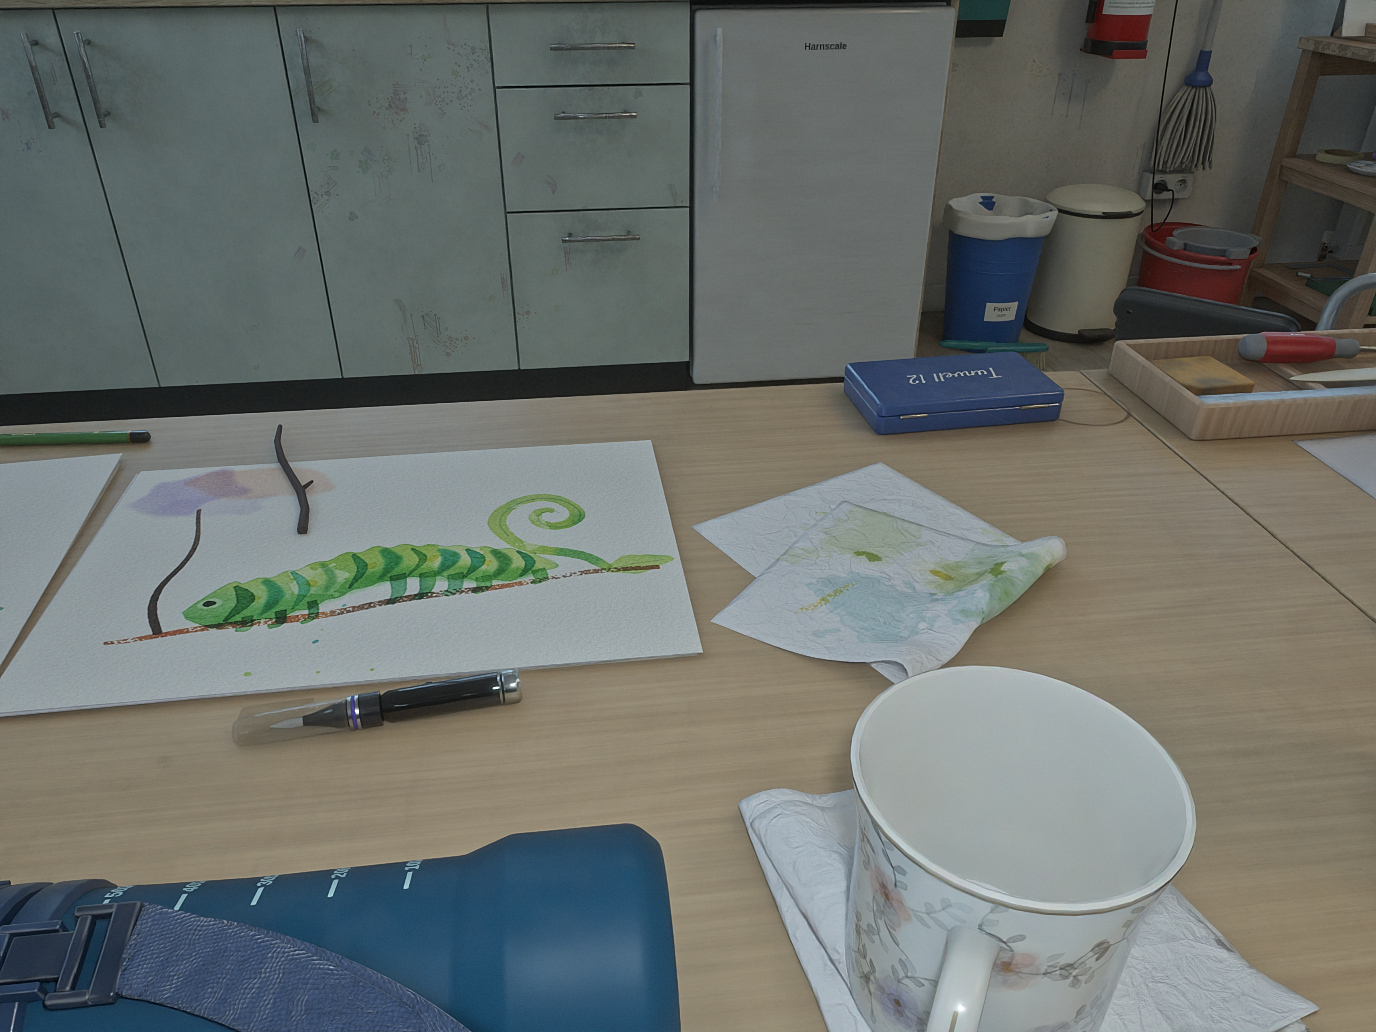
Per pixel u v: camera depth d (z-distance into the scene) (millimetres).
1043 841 313
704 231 2270
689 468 602
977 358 692
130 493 570
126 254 2143
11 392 2260
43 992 234
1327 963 319
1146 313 1745
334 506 557
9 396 2329
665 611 473
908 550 523
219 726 412
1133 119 2817
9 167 2032
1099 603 484
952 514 555
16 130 2000
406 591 487
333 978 238
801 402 682
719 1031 300
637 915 250
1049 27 2668
